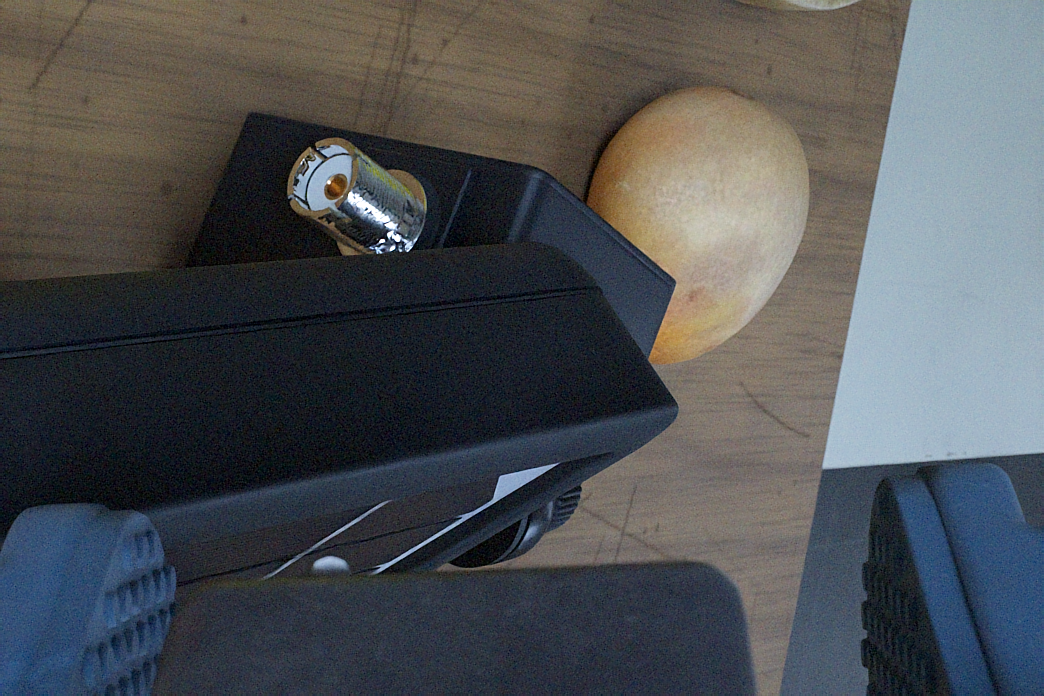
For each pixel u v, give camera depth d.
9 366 0.227
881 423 0.996
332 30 0.456
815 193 0.645
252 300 0.261
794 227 0.525
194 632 0.115
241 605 0.117
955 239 1.021
